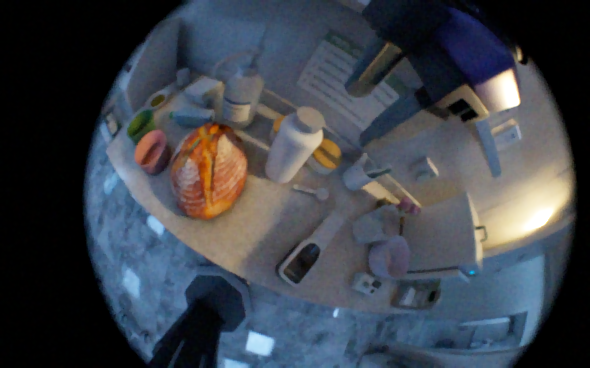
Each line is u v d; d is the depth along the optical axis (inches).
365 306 16.92
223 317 23.74
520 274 32.22
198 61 10.94
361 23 7.54
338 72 13.03
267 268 12.95
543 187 7.98
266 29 8.78
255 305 36.52
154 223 25.37
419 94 2.32
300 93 16.54
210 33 7.32
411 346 43.37
